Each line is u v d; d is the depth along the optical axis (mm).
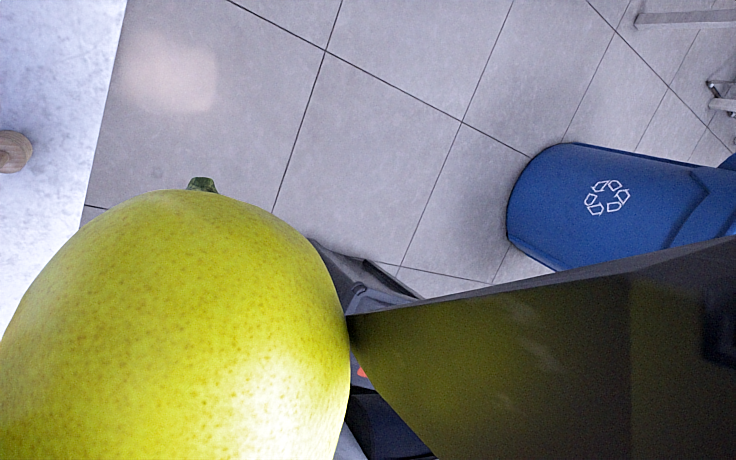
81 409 63
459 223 1732
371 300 1030
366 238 1528
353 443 1269
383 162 1431
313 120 1251
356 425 1306
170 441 65
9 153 230
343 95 1265
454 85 1444
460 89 1463
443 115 1473
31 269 281
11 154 231
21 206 264
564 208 1580
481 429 62
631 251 1366
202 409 67
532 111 1675
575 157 1661
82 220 1064
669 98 2099
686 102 2189
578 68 1703
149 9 957
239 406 69
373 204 1482
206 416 67
